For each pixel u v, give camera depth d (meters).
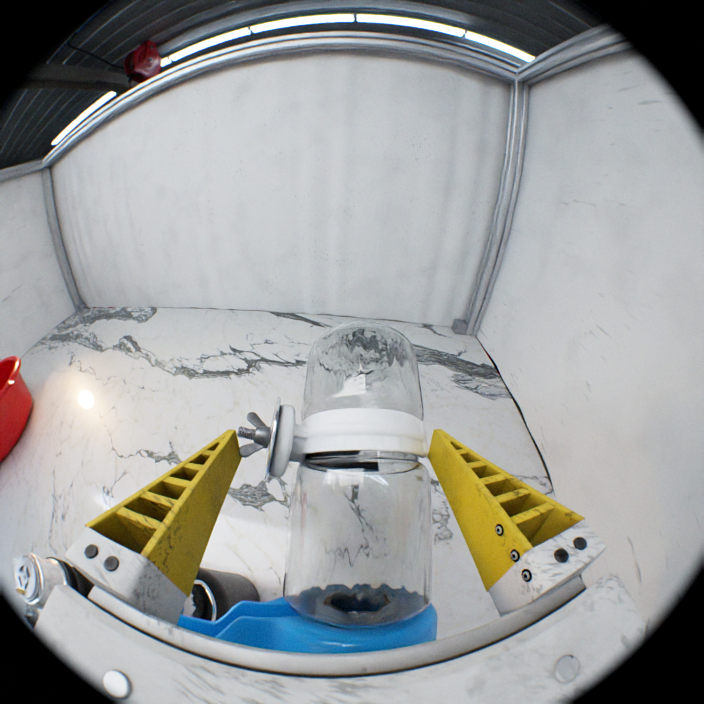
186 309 0.766
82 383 0.419
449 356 0.616
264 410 0.443
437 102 0.362
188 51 1.042
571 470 0.266
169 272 0.691
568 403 0.312
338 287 0.702
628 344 0.192
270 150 0.471
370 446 0.090
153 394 0.438
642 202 0.122
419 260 0.631
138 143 0.405
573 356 0.312
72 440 0.287
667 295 0.117
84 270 0.672
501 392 0.507
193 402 0.438
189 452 0.346
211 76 0.314
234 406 0.443
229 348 0.594
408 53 0.274
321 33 0.236
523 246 0.458
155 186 0.505
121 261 0.657
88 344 0.559
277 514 0.287
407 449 0.094
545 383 0.388
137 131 0.378
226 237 0.622
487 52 1.074
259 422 0.111
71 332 0.612
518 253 0.481
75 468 0.245
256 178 0.519
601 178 0.186
